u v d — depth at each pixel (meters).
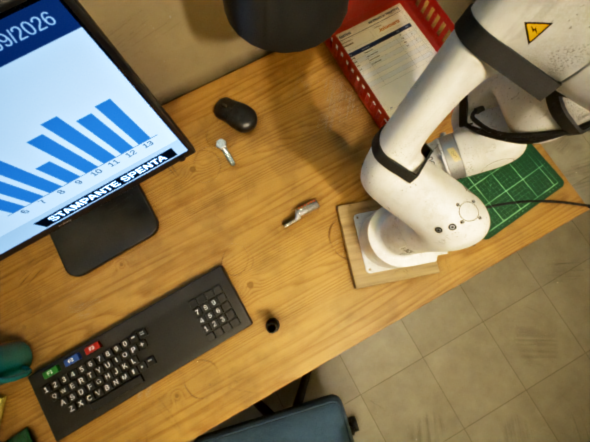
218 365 0.570
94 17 0.453
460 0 0.916
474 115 0.402
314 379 1.245
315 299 0.591
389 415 1.216
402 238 0.423
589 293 1.297
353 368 1.251
